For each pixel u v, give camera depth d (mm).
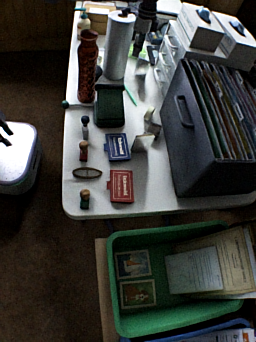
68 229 1319
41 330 1027
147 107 870
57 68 1929
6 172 1139
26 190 1268
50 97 1755
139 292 727
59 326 1057
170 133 749
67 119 781
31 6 1581
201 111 566
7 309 1041
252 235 665
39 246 1241
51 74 1881
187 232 704
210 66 660
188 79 630
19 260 1181
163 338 499
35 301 1095
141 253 793
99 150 745
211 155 491
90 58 643
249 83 646
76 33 1045
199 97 571
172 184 734
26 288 1118
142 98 889
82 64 667
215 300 672
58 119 1667
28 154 1210
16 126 1278
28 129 1283
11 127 1269
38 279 1155
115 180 689
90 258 1264
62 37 1937
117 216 676
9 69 1842
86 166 711
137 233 622
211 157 491
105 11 975
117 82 909
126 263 767
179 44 822
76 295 1154
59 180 1450
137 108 859
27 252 1211
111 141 751
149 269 770
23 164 1178
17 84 1769
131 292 723
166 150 791
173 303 726
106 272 748
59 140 1585
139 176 726
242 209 1584
